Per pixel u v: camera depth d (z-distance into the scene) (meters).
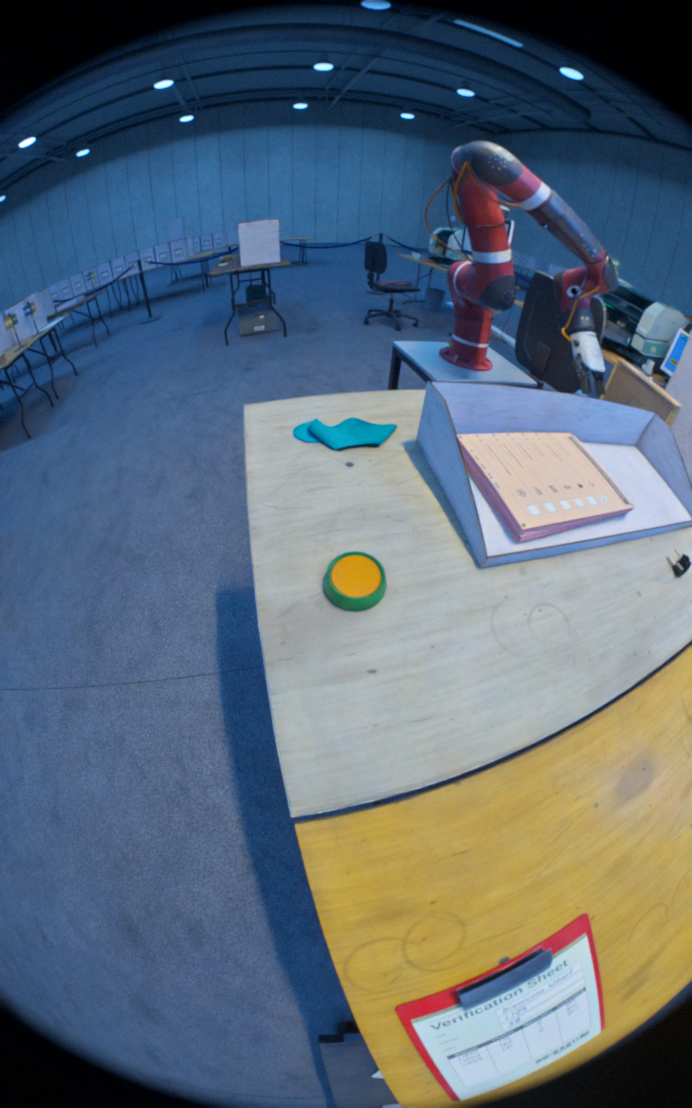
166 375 2.380
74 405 2.228
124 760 0.868
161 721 0.963
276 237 1.972
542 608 0.390
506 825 0.247
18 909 0.364
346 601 0.373
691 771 0.236
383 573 0.389
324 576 0.401
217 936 0.553
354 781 0.281
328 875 0.226
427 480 0.514
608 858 0.201
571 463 0.517
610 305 1.285
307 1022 0.340
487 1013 0.095
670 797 0.224
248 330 2.836
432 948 0.171
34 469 1.732
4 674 0.960
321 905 0.206
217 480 1.604
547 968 0.122
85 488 1.592
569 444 0.553
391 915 0.199
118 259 3.471
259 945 0.550
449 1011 0.108
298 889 0.685
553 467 0.504
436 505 0.484
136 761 0.873
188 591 1.249
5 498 1.578
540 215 0.369
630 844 0.203
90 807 0.747
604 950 0.115
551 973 0.116
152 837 0.732
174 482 1.599
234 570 1.310
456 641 0.366
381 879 0.223
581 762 0.277
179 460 1.700
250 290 3.059
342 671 0.345
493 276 0.633
